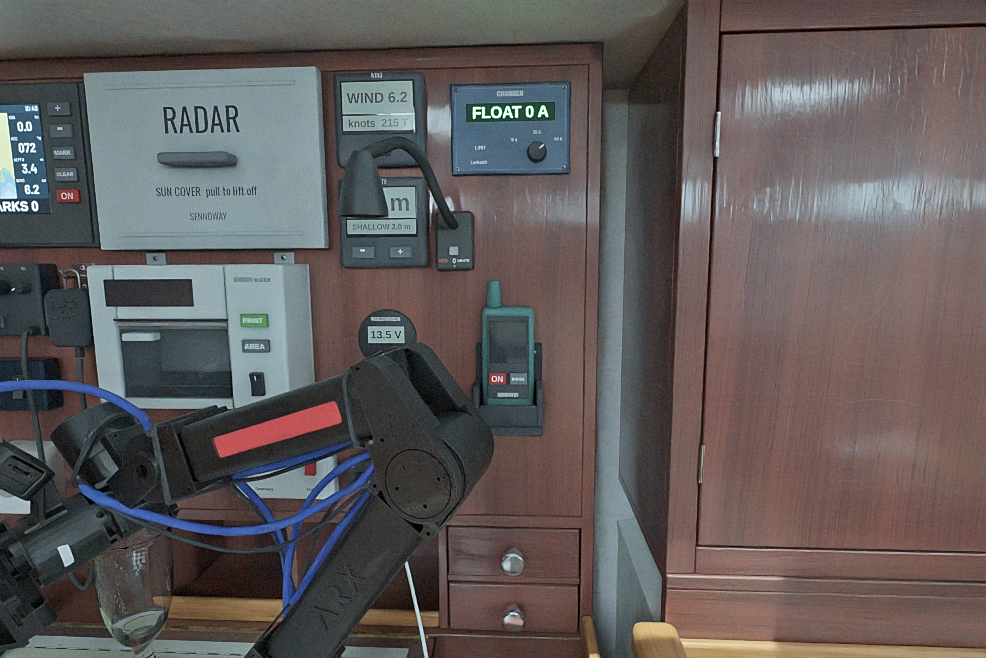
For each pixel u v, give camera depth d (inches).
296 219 23.84
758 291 20.24
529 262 24.56
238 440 16.38
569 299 24.68
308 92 23.09
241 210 23.93
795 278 20.10
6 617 14.79
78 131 24.20
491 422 23.79
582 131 23.67
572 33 22.51
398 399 13.76
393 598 29.78
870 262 19.87
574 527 26.05
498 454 25.85
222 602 27.85
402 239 24.12
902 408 20.51
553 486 25.91
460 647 25.98
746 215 19.90
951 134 19.14
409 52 23.57
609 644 34.39
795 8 18.89
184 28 21.78
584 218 24.16
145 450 17.34
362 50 23.69
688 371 20.79
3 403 25.87
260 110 23.31
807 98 19.25
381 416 13.97
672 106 20.99
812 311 20.22
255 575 32.05
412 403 13.99
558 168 23.66
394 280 25.02
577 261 24.43
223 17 20.83
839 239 19.83
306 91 23.09
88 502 18.13
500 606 26.81
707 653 21.61
